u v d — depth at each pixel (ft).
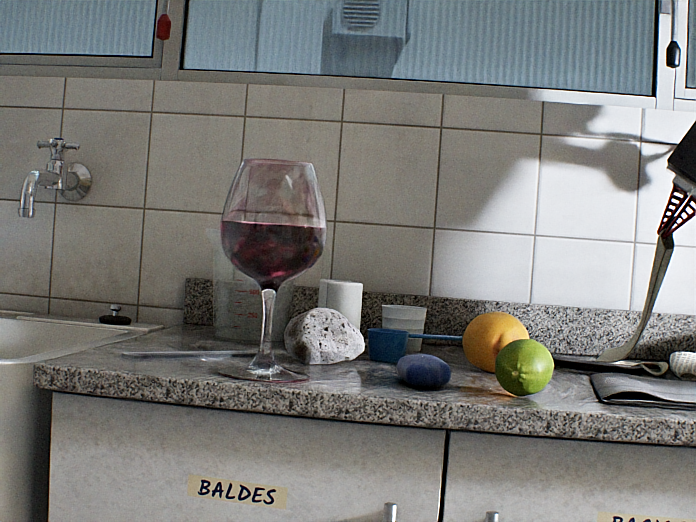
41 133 5.025
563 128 4.730
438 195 4.797
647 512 2.959
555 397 3.192
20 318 4.755
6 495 3.317
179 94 4.942
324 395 2.990
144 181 4.962
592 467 2.979
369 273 4.834
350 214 4.845
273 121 4.888
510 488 3.007
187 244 4.936
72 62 5.235
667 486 2.952
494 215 4.767
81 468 3.161
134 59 5.196
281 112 4.883
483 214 4.773
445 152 4.793
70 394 3.166
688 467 2.945
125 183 4.973
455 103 4.788
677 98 4.894
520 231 4.753
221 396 3.024
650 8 4.913
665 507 2.953
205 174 4.926
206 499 3.114
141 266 4.963
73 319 4.828
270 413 3.110
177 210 4.942
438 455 3.032
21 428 3.334
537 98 4.934
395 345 3.868
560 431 2.910
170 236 4.946
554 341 4.663
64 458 3.168
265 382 3.101
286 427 3.085
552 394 3.259
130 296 4.969
